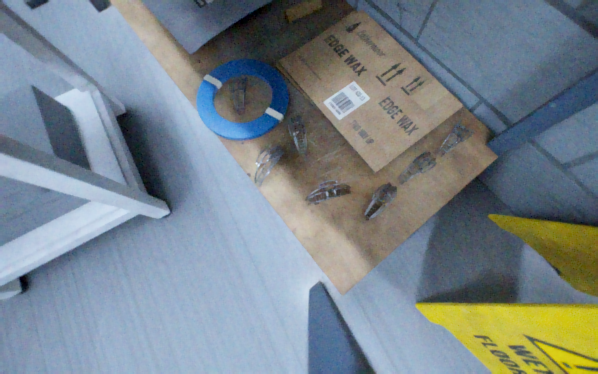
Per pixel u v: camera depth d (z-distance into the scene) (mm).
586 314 359
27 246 611
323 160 613
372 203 568
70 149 626
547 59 474
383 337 689
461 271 734
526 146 611
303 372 667
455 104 633
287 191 593
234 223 774
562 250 586
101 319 704
